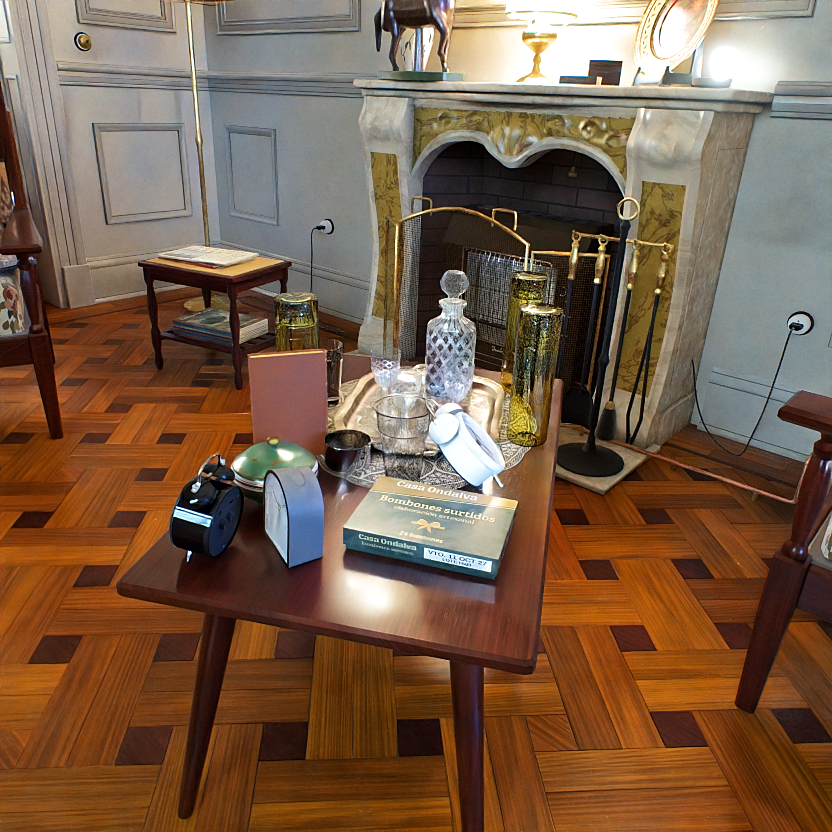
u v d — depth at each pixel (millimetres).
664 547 1754
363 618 823
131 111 3382
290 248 3590
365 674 1330
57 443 2131
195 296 3694
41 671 1306
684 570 1669
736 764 1179
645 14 2074
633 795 1119
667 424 2260
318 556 920
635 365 2208
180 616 1456
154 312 2624
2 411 2322
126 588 862
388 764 1153
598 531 1808
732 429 2344
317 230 3419
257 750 1168
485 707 1269
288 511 871
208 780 1114
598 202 2410
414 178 2580
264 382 1106
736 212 2160
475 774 929
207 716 1005
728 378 2308
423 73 2358
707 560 1710
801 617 1530
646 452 2166
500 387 1447
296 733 1202
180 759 1146
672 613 1527
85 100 3211
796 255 2086
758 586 1624
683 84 2153
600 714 1265
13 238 1940
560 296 2369
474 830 946
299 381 1124
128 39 3273
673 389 2238
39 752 1148
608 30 2252
